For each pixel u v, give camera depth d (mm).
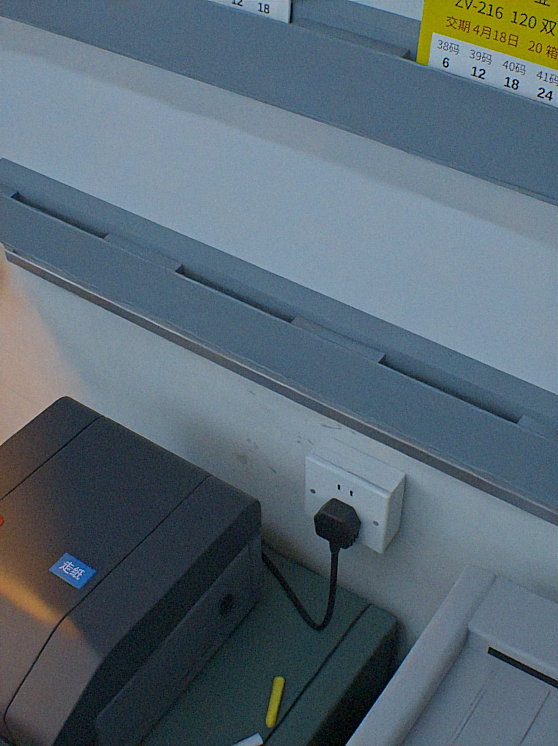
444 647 782
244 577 966
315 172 741
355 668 976
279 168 759
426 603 1006
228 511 901
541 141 574
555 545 846
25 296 1105
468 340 750
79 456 944
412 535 952
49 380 1184
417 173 689
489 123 588
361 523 925
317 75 639
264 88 670
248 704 947
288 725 931
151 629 832
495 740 752
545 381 730
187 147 803
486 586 824
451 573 953
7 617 812
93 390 1137
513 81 574
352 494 910
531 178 593
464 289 724
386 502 885
